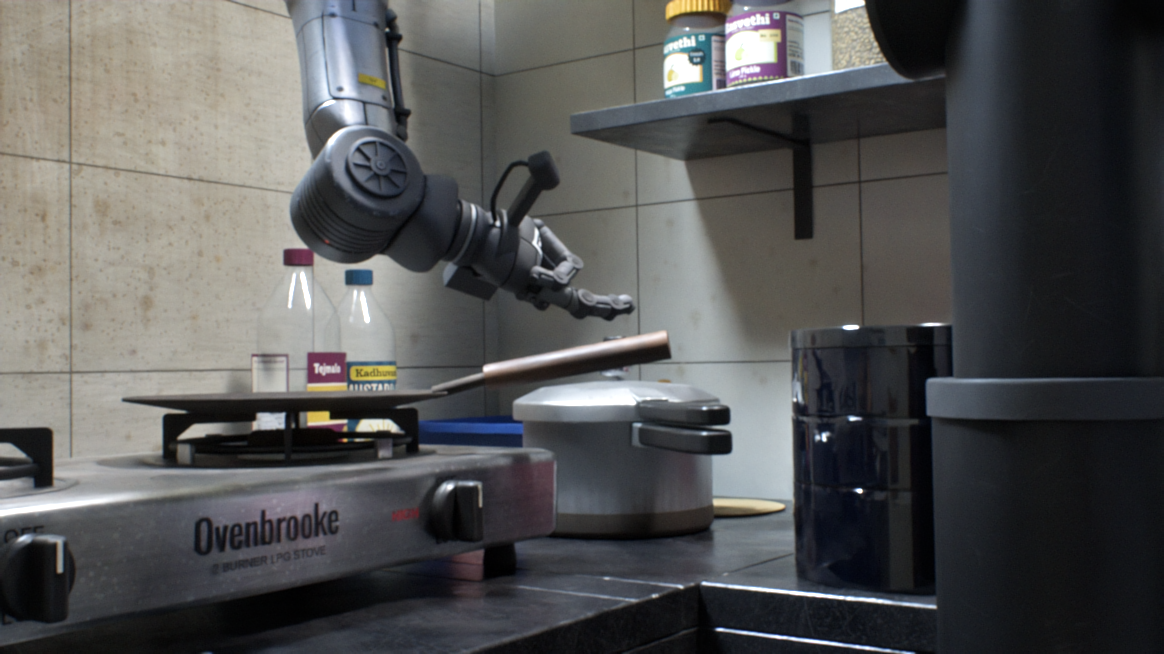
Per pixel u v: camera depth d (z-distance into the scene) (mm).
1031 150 497
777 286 1435
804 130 1321
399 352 1522
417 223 688
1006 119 503
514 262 718
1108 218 489
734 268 1469
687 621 876
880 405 836
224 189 1315
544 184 704
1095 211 488
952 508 515
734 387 1466
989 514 497
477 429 1381
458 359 1611
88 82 1188
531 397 1159
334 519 780
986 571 497
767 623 857
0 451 1105
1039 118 495
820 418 869
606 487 1107
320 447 876
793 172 1420
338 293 1443
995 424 495
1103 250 488
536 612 788
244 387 1328
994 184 507
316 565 767
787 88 1172
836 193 1394
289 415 866
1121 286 488
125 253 1215
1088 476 476
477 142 1656
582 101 1604
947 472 520
